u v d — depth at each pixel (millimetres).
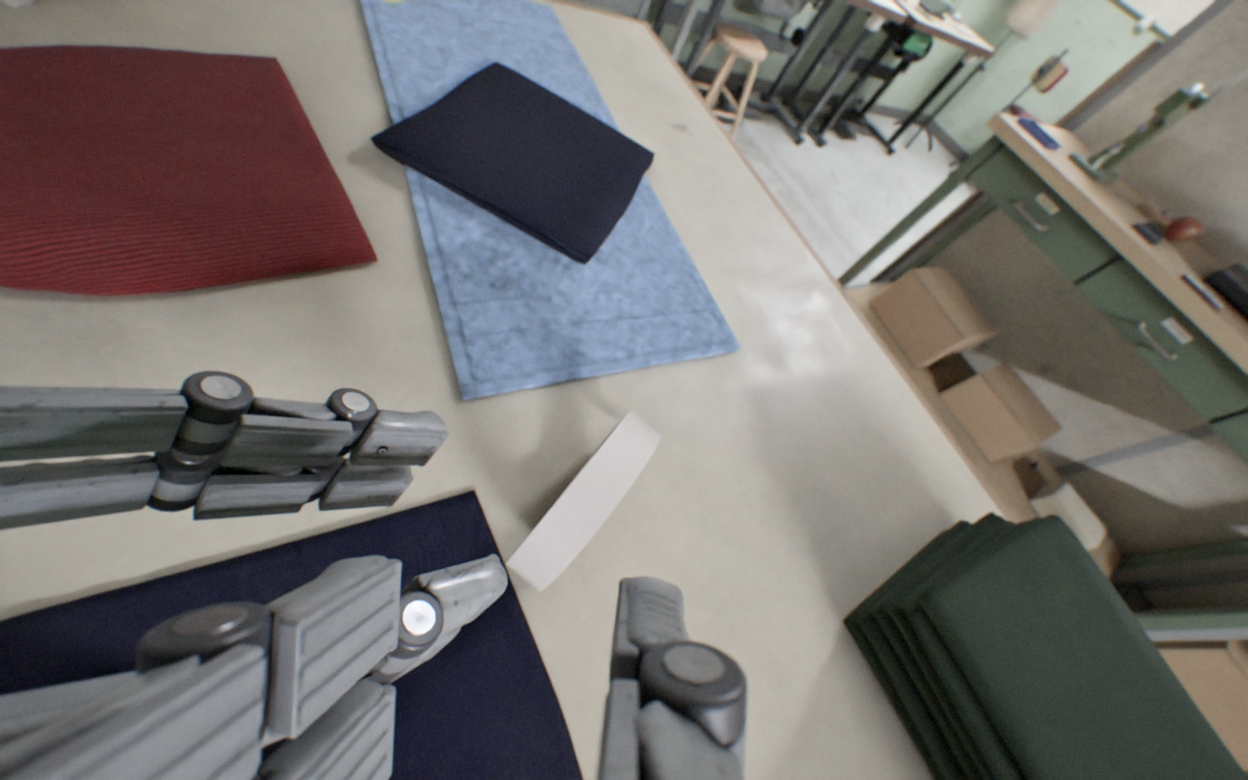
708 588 264
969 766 232
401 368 262
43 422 94
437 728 188
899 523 346
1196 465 1509
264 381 232
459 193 340
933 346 1709
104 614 170
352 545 209
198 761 55
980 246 1883
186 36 328
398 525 220
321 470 152
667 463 296
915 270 1738
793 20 2744
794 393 376
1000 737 217
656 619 75
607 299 345
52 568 172
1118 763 221
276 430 124
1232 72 1298
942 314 1665
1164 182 1442
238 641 65
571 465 271
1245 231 1334
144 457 122
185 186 258
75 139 250
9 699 66
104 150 252
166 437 114
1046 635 245
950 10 2563
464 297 298
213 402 115
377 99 369
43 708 67
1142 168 1474
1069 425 1762
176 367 221
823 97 2689
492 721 196
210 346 231
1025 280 1783
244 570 191
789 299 441
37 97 253
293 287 263
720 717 55
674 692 56
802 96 3307
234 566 190
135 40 309
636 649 67
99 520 183
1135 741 232
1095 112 1534
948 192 1461
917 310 1738
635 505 273
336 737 82
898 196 3095
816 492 331
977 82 3830
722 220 468
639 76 565
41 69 263
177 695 53
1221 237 1372
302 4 394
